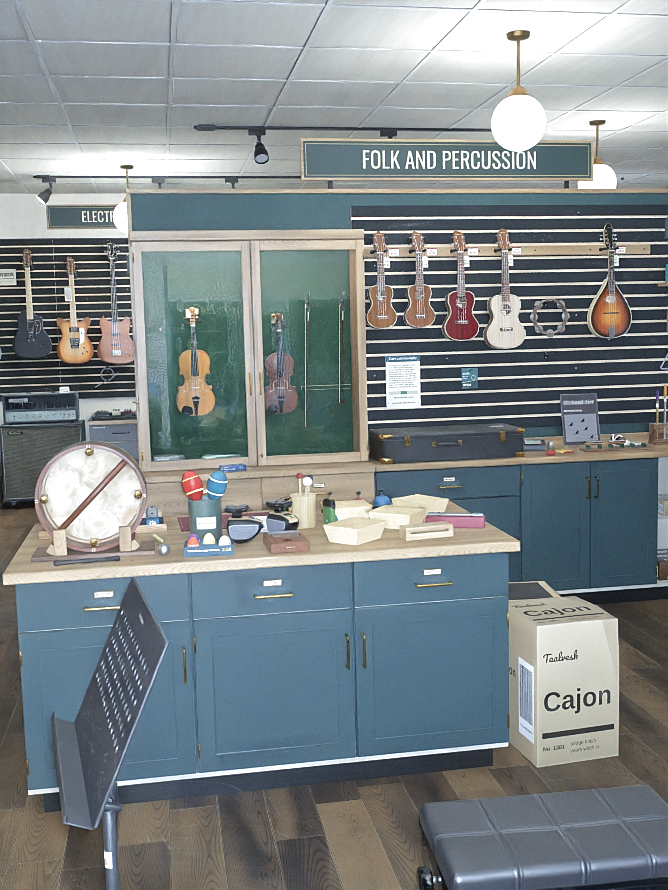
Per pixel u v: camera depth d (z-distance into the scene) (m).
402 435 5.233
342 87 5.511
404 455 5.246
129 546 3.313
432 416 5.744
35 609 3.166
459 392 5.771
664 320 5.946
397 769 3.517
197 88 5.450
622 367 5.916
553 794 2.348
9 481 9.124
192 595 3.250
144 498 3.328
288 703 3.347
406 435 5.237
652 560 5.548
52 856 3.033
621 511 5.483
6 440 9.080
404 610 3.383
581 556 5.470
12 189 9.019
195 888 2.839
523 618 3.599
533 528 5.402
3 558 7.131
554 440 5.874
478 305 5.720
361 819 3.213
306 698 3.356
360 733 3.404
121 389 9.610
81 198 9.360
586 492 5.434
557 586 5.464
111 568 3.165
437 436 5.271
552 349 5.842
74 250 9.382
